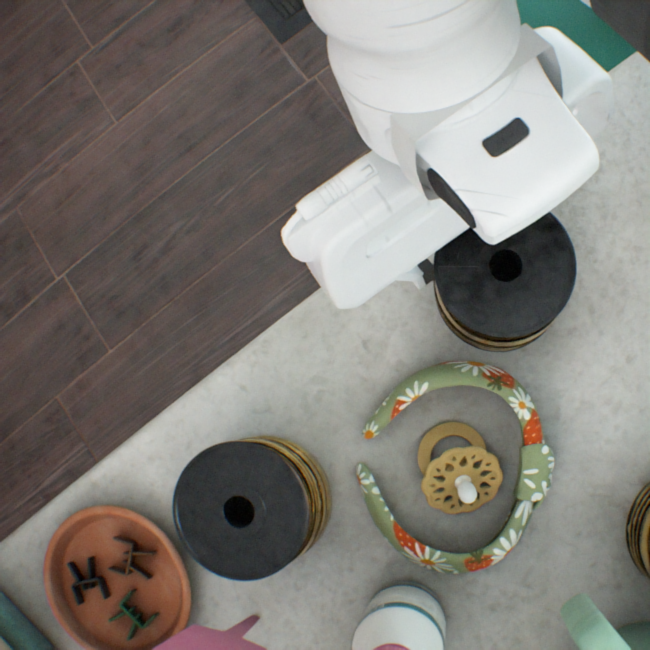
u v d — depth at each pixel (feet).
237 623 1.833
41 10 4.744
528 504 1.770
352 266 1.457
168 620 1.814
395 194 1.394
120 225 4.505
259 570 1.581
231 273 4.444
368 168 1.359
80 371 4.359
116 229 4.501
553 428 1.906
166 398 4.333
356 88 1.162
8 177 4.556
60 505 1.881
